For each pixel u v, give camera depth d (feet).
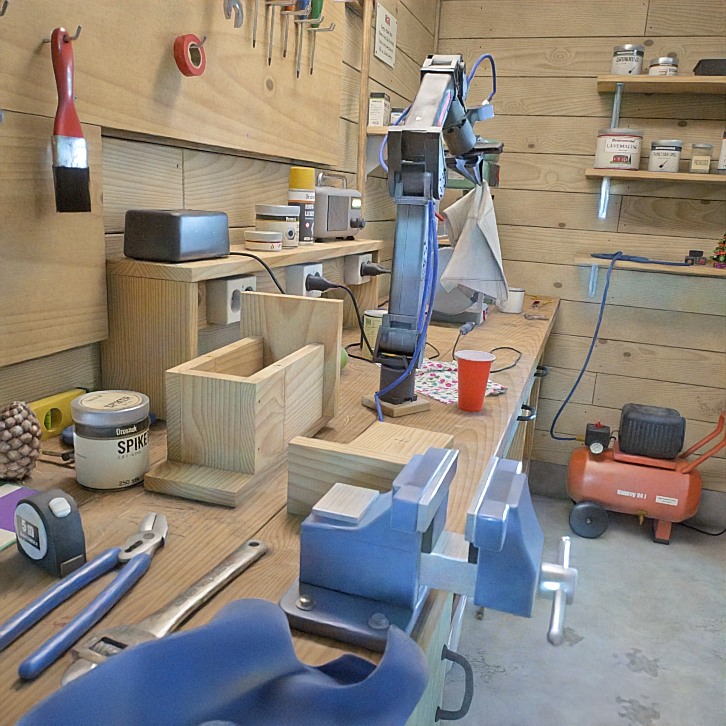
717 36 7.784
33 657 1.558
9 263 2.673
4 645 1.633
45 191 2.799
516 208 8.955
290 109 4.856
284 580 2.021
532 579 1.700
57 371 3.137
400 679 1.480
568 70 8.380
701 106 7.990
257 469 2.621
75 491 2.519
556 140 8.606
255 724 1.445
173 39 3.470
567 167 8.635
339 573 1.877
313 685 1.472
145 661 1.344
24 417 2.521
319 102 5.322
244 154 4.511
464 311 6.398
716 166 8.077
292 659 1.532
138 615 1.813
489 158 7.593
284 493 2.609
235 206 4.491
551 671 6.016
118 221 3.403
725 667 6.181
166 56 3.435
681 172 8.216
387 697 1.466
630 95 8.214
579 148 8.538
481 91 8.774
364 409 3.702
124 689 1.293
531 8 8.361
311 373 3.109
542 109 8.579
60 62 2.637
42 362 3.040
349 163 6.402
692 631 6.702
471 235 4.472
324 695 1.461
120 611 1.825
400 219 3.579
